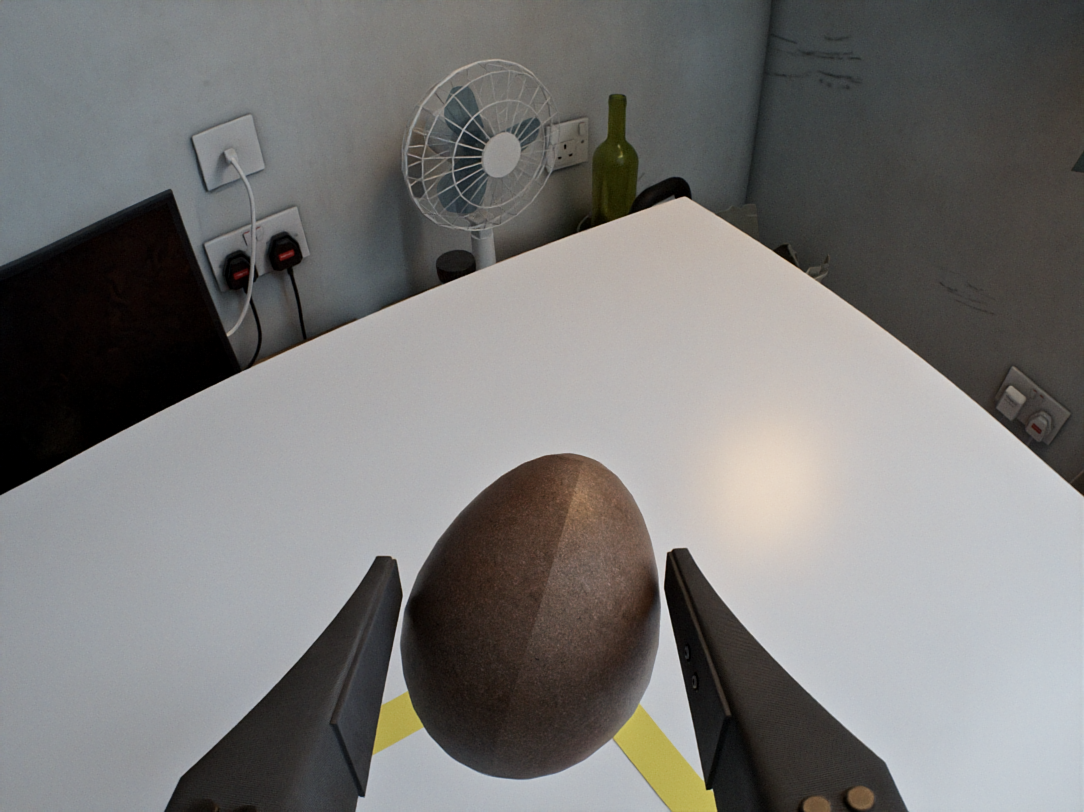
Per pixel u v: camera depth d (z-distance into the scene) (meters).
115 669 0.276
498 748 0.120
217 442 0.385
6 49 0.526
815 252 1.323
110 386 0.720
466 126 0.723
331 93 0.787
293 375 0.425
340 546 0.334
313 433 0.389
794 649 0.288
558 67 0.956
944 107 0.887
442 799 0.245
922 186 1.008
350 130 0.841
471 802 0.244
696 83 1.129
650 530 0.339
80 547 0.327
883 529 0.332
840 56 1.019
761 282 0.487
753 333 0.446
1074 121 0.716
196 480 0.364
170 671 0.279
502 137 0.765
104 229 0.601
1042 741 0.239
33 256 0.565
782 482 0.357
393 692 0.279
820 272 1.191
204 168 0.740
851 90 1.040
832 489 0.353
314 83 0.763
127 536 0.334
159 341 0.731
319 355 0.438
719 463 0.368
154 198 0.623
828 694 0.271
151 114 0.656
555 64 0.949
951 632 0.285
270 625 0.301
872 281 1.218
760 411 0.395
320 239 0.926
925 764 0.239
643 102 1.095
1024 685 0.258
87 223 0.686
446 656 0.123
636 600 0.131
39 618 0.292
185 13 0.602
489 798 0.245
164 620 0.298
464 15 0.813
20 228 0.632
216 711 0.267
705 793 0.243
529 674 0.118
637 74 1.046
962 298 1.034
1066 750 0.235
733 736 0.088
